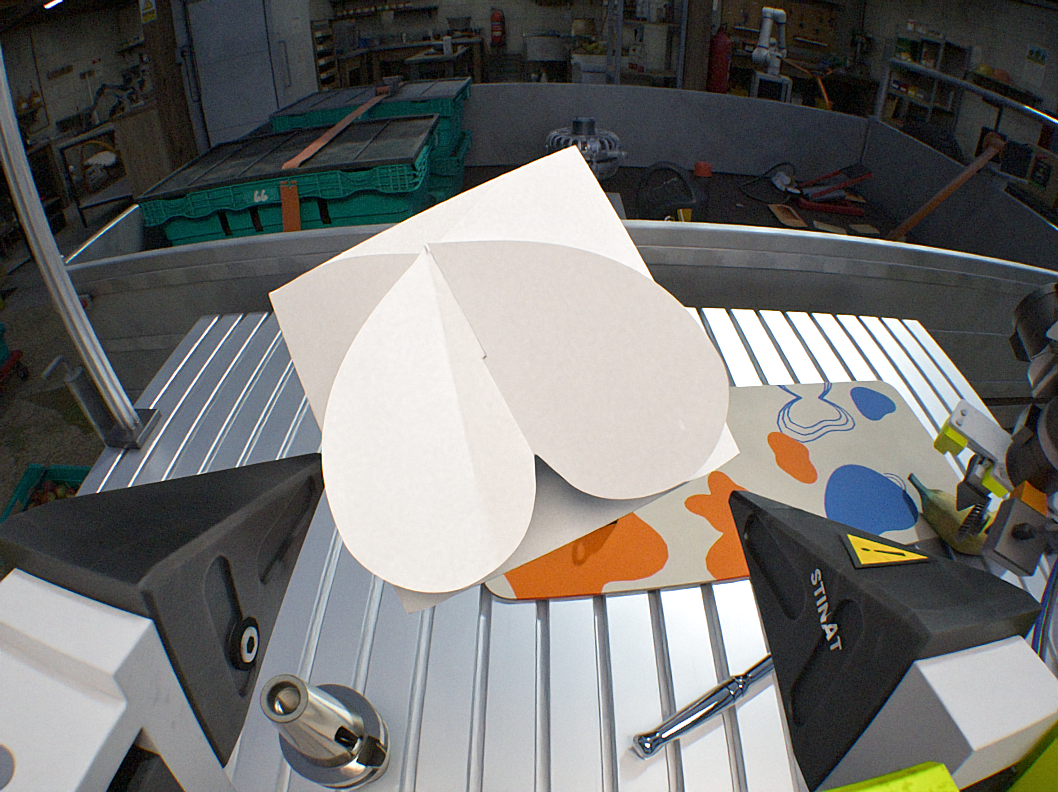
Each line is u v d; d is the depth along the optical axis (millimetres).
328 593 410
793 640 71
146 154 3099
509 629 379
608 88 1847
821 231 1634
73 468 1325
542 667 366
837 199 1778
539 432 82
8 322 2525
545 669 365
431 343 82
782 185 1947
